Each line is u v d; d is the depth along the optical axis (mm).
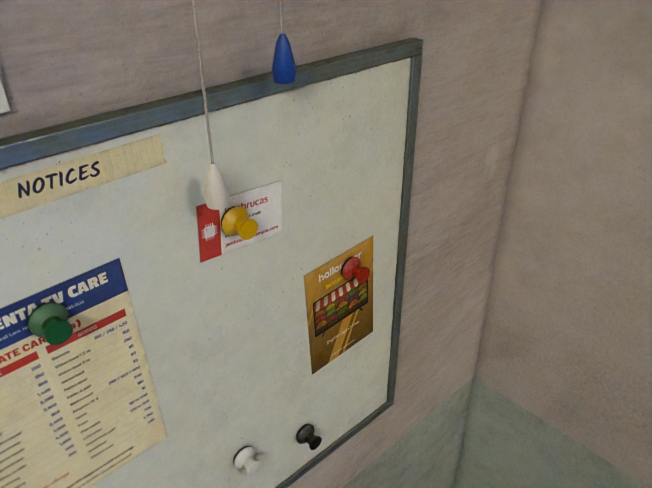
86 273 424
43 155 368
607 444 911
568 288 859
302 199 553
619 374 848
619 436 889
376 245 669
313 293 621
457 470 1232
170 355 515
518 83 773
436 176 725
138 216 436
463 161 755
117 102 405
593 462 946
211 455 612
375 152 601
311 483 815
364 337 730
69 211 397
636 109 696
